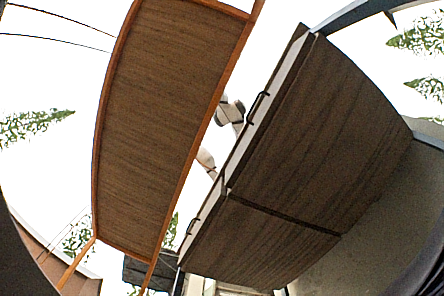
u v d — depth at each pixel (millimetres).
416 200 397
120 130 480
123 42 379
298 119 404
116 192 565
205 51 405
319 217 524
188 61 414
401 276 207
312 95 382
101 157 513
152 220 610
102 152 506
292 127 412
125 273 3591
